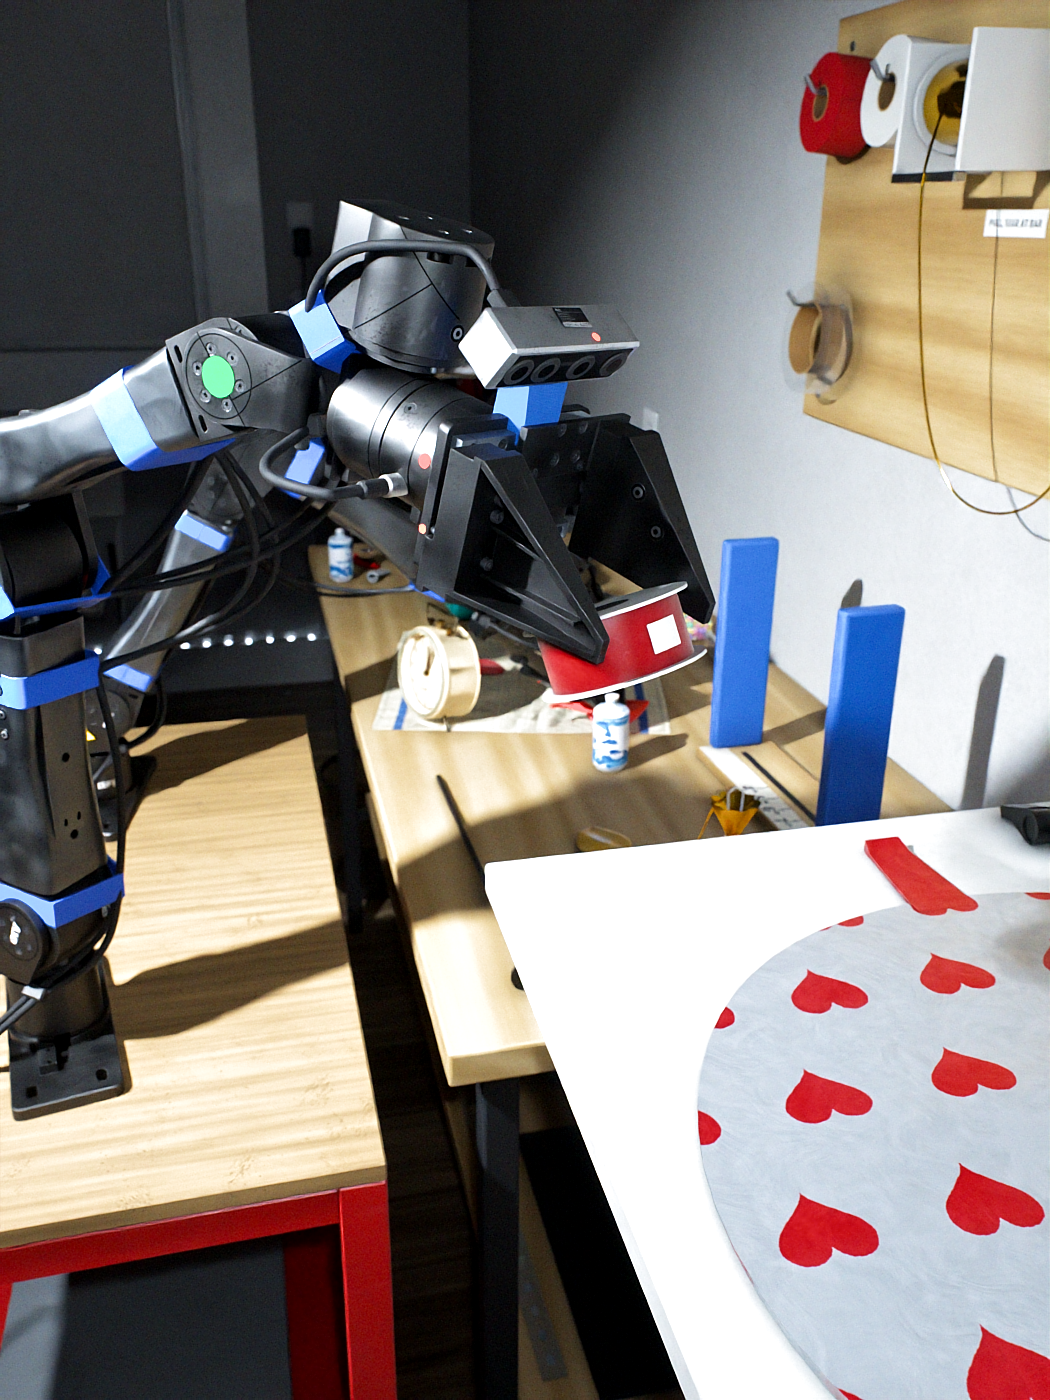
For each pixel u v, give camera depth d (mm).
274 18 3144
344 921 2531
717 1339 461
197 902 1128
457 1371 1562
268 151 3250
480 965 997
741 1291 481
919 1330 458
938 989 656
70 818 854
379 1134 848
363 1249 847
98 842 882
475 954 1012
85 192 3219
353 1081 899
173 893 1143
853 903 748
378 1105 2016
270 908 1119
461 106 3318
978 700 1210
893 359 1283
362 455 609
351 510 1235
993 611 1174
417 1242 1752
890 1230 501
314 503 1225
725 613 1307
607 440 594
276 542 808
